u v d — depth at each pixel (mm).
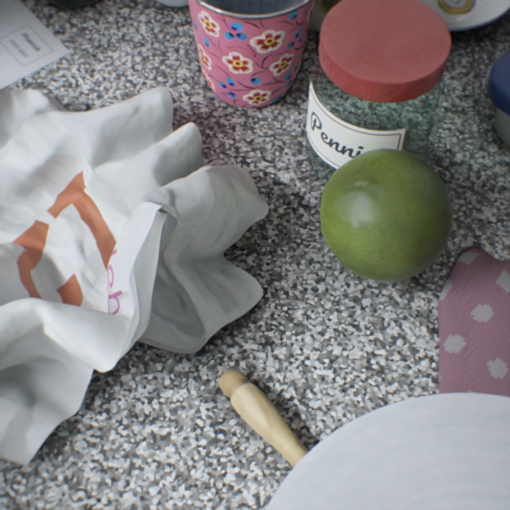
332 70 541
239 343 556
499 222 606
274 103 654
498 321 560
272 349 555
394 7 559
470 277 576
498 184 621
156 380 543
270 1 649
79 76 663
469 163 630
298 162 627
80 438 524
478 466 274
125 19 694
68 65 669
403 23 552
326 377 546
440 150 635
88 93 655
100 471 514
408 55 539
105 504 505
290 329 562
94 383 541
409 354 555
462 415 282
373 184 528
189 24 692
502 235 600
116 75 665
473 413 283
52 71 665
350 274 583
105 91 657
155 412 533
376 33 547
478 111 654
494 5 686
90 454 519
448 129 645
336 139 571
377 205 525
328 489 270
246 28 577
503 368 544
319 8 668
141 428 527
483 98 661
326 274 582
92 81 661
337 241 541
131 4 702
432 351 556
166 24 692
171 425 529
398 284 580
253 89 626
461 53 683
